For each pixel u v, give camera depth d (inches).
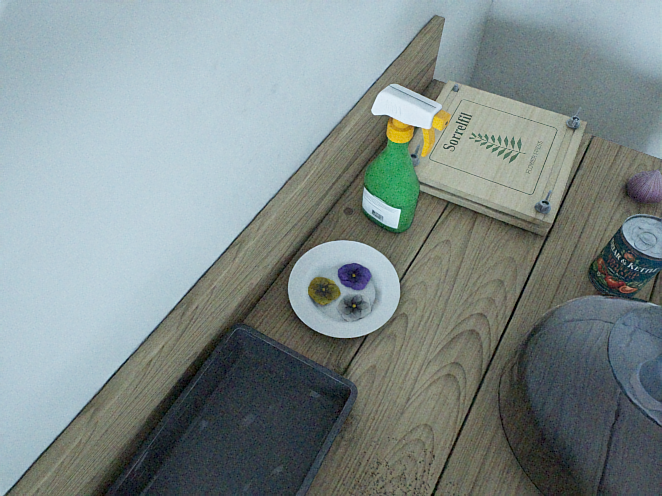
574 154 31.42
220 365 23.52
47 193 13.31
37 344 15.41
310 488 21.59
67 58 12.15
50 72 11.93
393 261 28.34
